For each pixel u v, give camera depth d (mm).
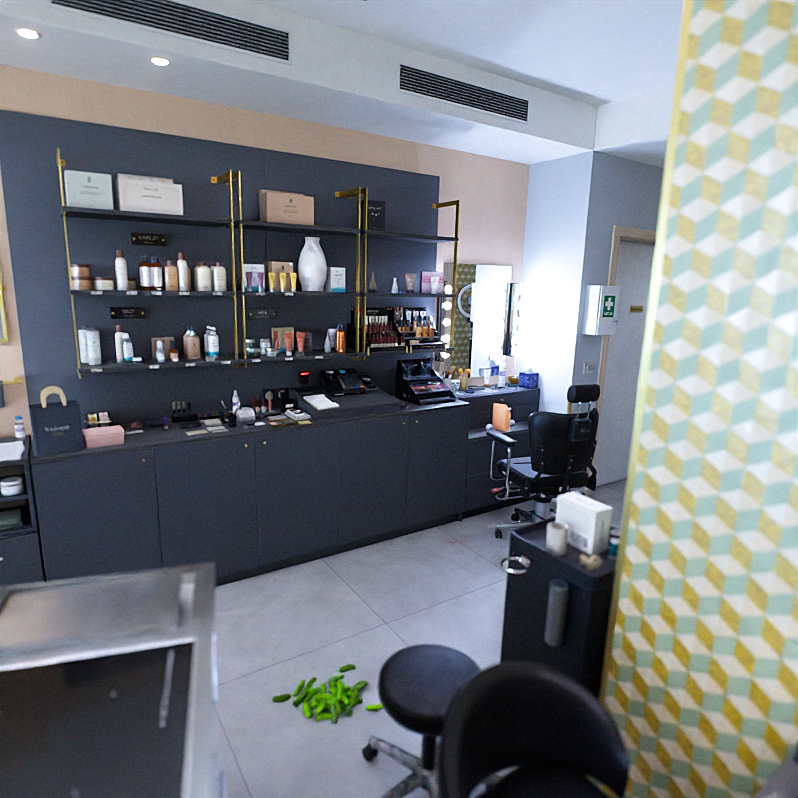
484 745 1305
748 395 1257
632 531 1555
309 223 3146
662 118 3317
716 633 1374
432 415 3590
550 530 1838
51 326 2716
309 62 2588
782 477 1212
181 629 1254
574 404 4182
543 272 4238
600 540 1853
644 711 1576
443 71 2992
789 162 1140
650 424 1476
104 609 1308
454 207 3936
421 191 3736
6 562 2426
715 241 1285
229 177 2804
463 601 2957
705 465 1358
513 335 4416
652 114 3368
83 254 2730
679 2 2314
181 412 3149
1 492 2416
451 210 3927
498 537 3722
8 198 2520
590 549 1844
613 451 4725
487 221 4127
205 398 3209
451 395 3821
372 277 3423
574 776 1374
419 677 1694
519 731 1365
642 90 3370
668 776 1527
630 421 4777
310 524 3242
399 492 3565
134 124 2755
